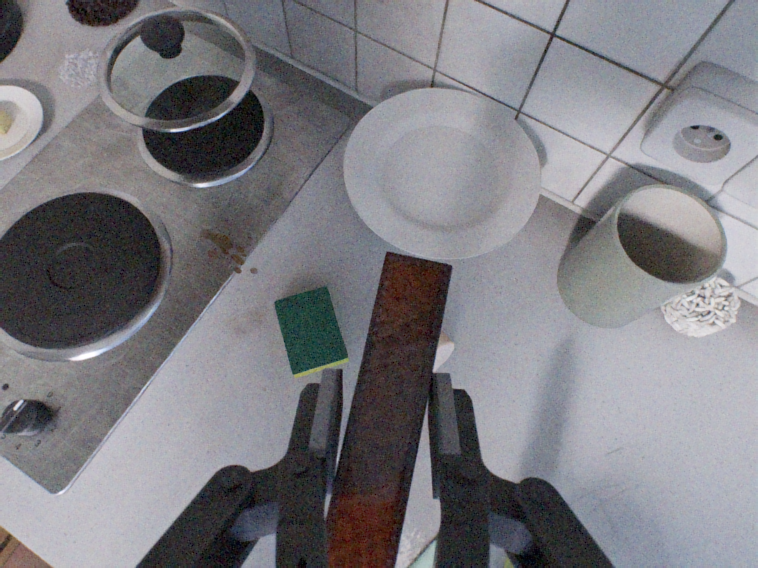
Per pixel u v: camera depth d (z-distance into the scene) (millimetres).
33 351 511
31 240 549
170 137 601
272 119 622
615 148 495
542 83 479
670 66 398
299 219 584
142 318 528
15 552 1239
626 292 456
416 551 464
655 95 425
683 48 381
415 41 522
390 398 172
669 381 528
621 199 448
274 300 548
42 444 486
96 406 500
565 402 517
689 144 416
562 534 128
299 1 568
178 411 504
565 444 502
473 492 138
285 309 520
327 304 523
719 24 354
